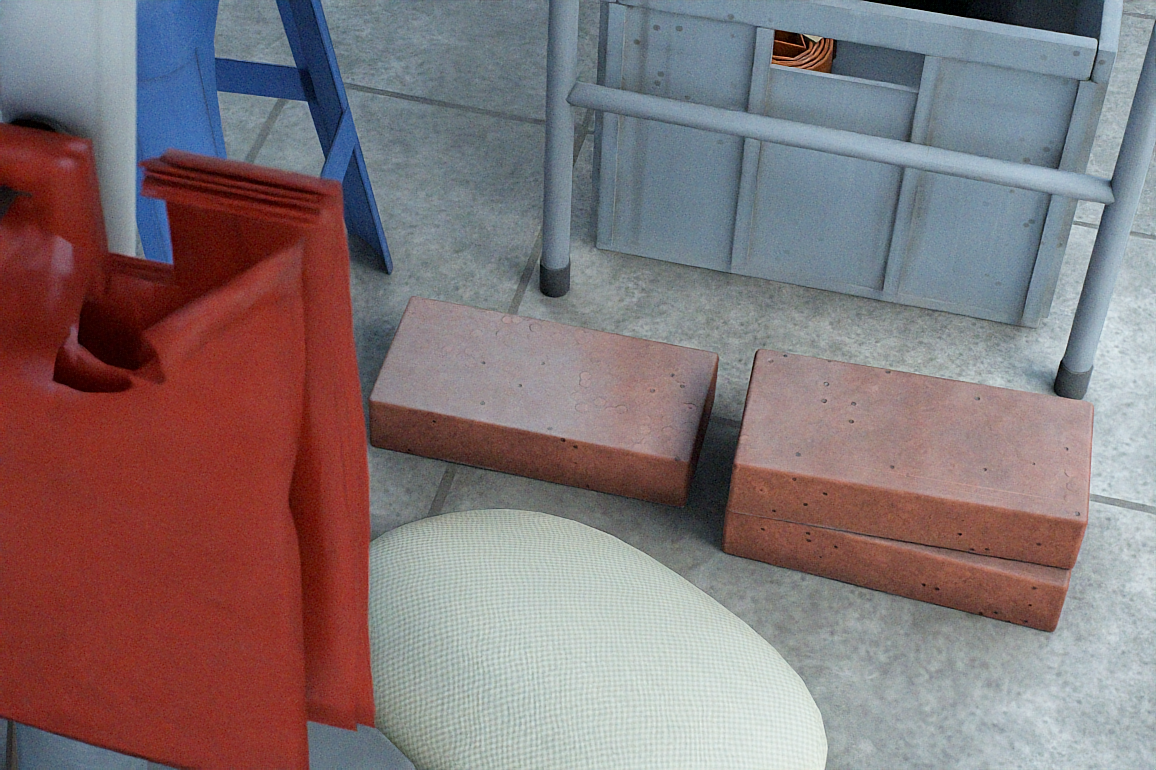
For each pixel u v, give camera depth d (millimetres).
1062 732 1511
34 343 680
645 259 1819
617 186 1772
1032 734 1509
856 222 1741
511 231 1837
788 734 1421
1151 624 1577
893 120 1663
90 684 789
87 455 693
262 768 805
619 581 1481
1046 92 1614
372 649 1472
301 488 747
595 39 2015
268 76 1692
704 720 1412
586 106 1643
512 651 1435
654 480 1619
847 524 1548
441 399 1631
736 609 1574
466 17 2032
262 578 723
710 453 1674
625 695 1415
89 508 713
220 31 2007
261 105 1937
